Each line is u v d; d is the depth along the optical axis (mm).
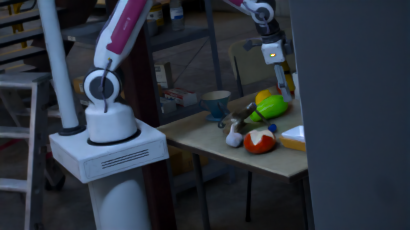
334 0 232
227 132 2793
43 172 3976
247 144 2606
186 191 4380
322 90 247
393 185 234
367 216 247
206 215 3122
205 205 3112
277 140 2712
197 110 4189
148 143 2475
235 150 2678
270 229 3798
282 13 8535
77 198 4511
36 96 3920
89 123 2485
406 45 216
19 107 4382
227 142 2703
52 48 2557
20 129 4039
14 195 4697
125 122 2474
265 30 2414
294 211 3947
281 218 3893
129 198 2512
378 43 223
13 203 4580
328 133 250
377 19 221
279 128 2826
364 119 236
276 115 2925
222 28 8423
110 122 2453
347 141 244
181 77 6733
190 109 4164
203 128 2946
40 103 3945
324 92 246
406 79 219
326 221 263
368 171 241
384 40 221
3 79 4126
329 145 251
